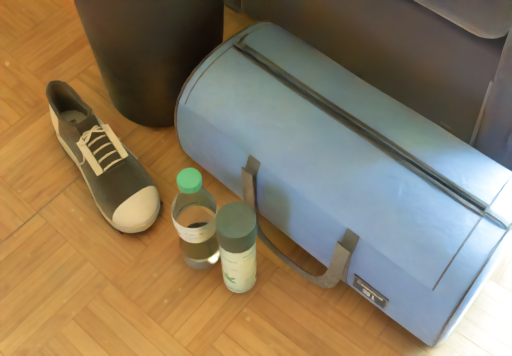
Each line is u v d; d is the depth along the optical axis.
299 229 0.885
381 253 0.789
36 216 1.016
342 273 0.851
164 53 1.008
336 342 0.880
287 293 0.934
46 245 0.979
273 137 0.881
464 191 0.800
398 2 0.965
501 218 0.770
